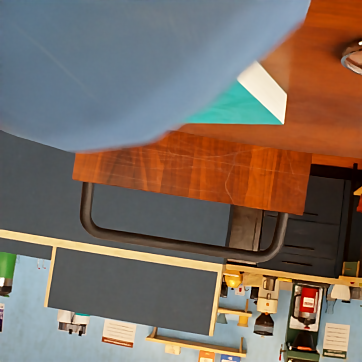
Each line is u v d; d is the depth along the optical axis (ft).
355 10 0.796
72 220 9.663
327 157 13.188
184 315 9.117
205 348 15.000
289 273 13.678
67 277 9.520
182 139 3.203
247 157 3.205
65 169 9.827
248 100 1.096
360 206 12.678
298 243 13.821
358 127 1.420
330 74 1.076
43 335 16.517
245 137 1.739
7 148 10.065
